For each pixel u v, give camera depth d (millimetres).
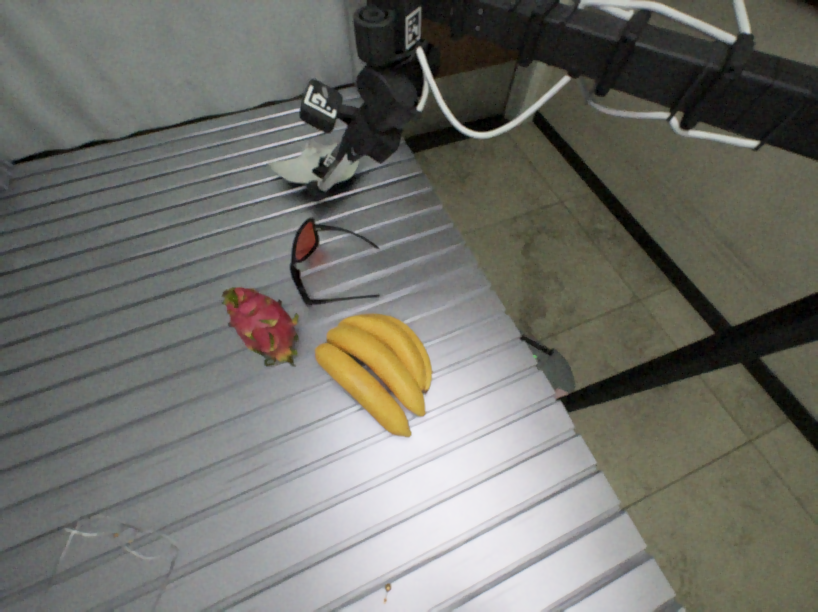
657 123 1272
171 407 465
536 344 1175
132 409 459
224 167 674
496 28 344
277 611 364
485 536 396
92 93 634
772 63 273
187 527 398
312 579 376
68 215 617
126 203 628
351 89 797
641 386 641
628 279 1431
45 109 632
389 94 381
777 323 392
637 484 1077
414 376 428
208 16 603
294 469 427
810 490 1074
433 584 375
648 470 1096
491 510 408
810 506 1053
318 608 365
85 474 422
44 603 365
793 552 999
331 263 572
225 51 656
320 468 427
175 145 702
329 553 397
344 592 371
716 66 276
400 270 565
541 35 326
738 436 1146
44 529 396
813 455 1121
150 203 629
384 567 382
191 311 533
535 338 1304
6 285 546
